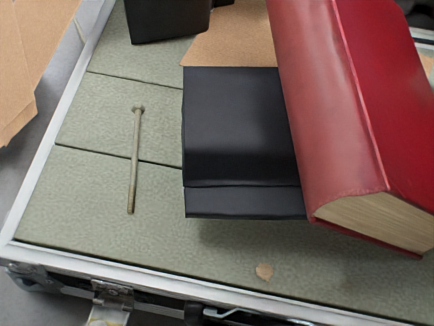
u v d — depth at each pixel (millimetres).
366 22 386
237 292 396
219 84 398
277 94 395
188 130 374
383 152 300
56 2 504
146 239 409
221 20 530
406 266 407
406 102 374
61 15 494
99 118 467
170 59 507
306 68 329
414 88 405
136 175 432
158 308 447
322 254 409
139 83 490
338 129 300
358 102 310
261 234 416
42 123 573
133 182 427
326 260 407
